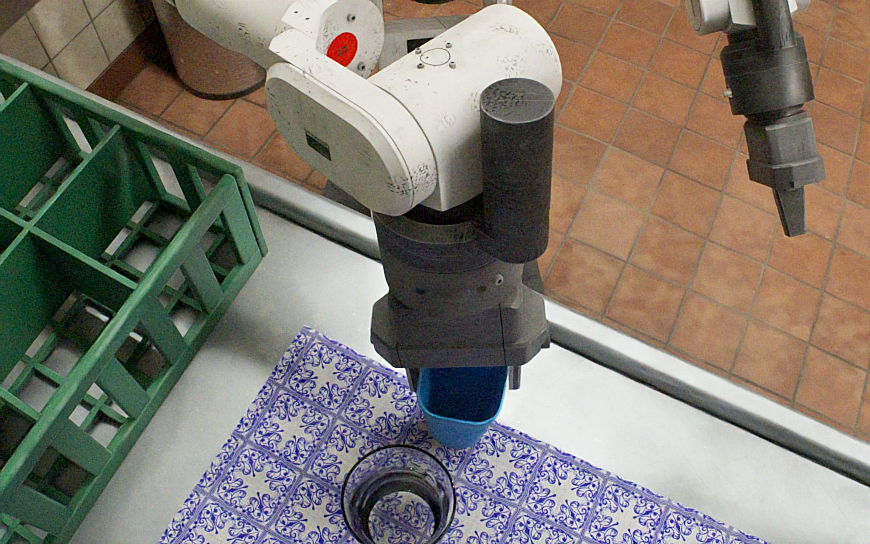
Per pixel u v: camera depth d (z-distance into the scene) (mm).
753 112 729
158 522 593
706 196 1859
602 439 641
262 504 604
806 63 715
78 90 796
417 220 405
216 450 626
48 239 574
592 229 1800
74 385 510
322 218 720
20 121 666
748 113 734
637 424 648
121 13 1851
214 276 643
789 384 1610
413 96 348
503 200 367
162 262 561
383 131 338
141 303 548
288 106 380
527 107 335
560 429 645
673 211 1833
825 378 1620
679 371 650
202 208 586
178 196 754
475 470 624
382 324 520
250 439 631
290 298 700
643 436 643
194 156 614
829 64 2123
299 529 595
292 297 701
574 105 1993
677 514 608
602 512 608
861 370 1631
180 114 1944
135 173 680
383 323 520
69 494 600
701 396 643
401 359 515
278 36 382
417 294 442
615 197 1848
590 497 614
